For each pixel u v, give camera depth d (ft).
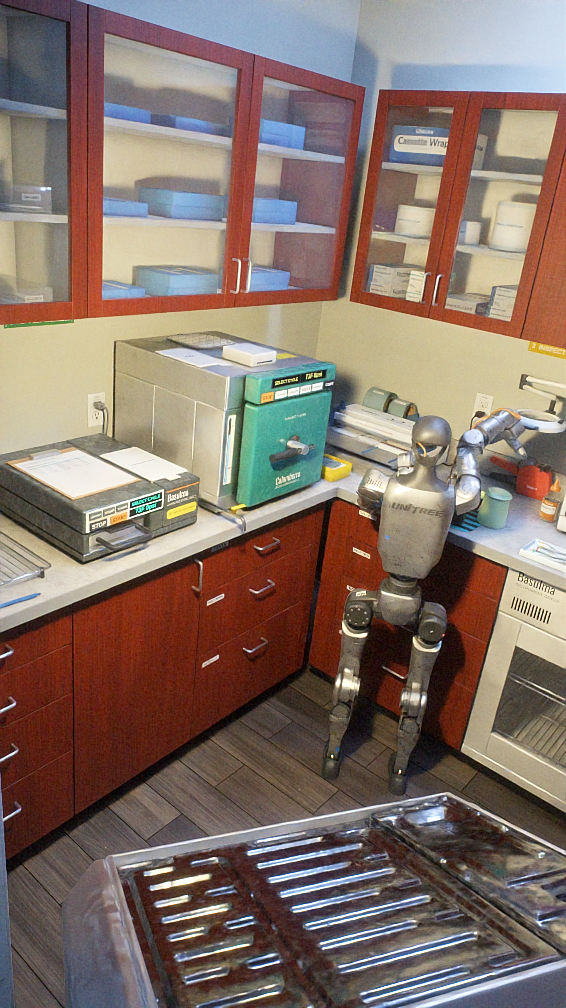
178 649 7.501
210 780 8.167
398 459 7.635
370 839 5.246
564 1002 3.383
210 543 7.082
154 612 7.009
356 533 8.734
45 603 5.736
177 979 3.543
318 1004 3.332
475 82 8.410
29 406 7.394
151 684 7.353
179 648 7.508
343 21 8.941
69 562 6.313
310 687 9.867
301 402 7.573
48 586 5.927
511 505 8.612
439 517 6.884
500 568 7.616
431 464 6.872
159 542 6.826
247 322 9.449
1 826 4.075
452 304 8.196
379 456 8.874
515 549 7.511
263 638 8.657
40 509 6.516
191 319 8.684
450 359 9.457
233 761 8.469
